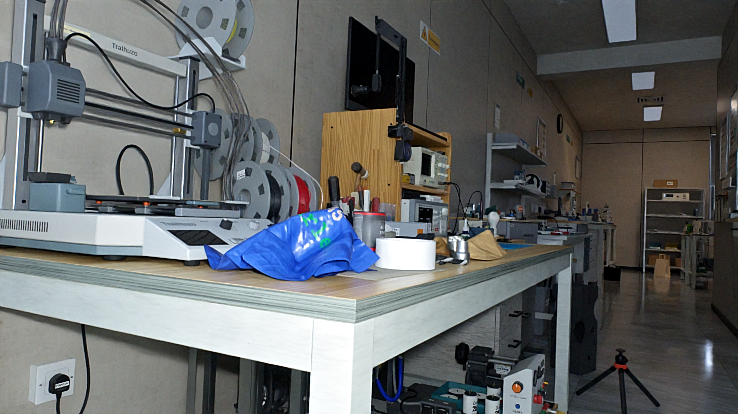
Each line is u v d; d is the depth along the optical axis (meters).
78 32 0.950
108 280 0.679
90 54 1.226
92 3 1.227
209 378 1.507
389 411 1.730
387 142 1.864
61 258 0.781
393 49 2.256
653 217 9.937
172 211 0.871
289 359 0.549
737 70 4.399
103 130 1.260
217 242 0.793
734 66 4.553
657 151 10.341
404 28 2.809
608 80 7.163
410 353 2.525
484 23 4.189
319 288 0.572
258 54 1.757
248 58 1.713
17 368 1.098
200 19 1.259
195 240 0.764
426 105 3.117
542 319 3.856
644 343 3.737
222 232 0.848
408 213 1.851
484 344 2.358
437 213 2.059
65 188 0.812
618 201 10.628
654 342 3.785
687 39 5.504
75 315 0.722
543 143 6.709
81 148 1.211
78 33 0.907
